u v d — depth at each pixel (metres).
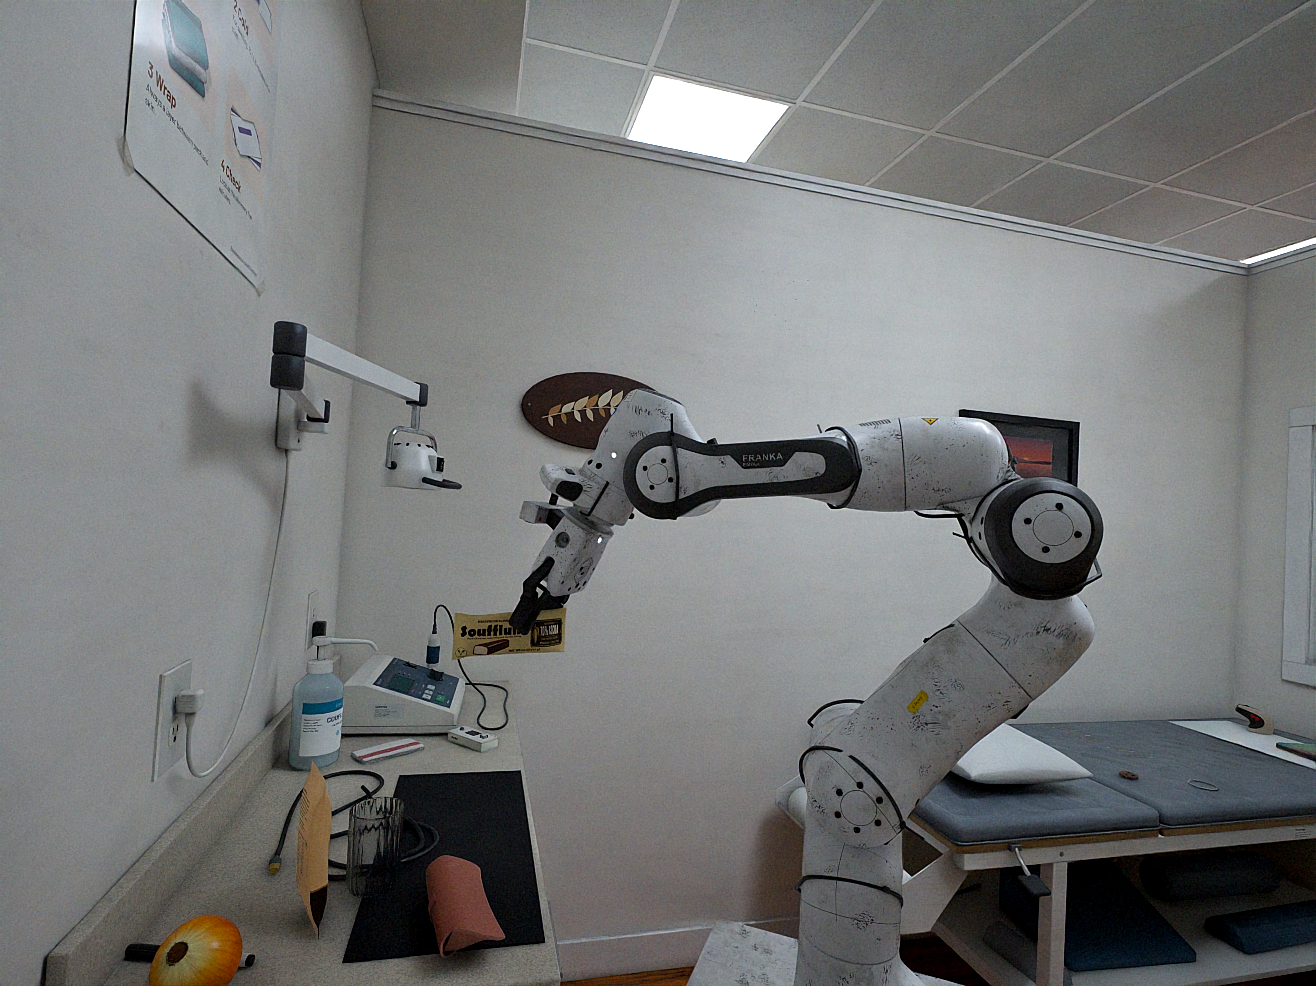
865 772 0.654
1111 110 2.580
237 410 0.980
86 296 0.597
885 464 0.729
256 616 1.127
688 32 2.291
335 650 1.789
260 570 1.133
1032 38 2.227
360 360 1.000
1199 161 2.888
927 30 2.218
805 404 2.150
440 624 1.857
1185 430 2.554
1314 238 3.525
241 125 0.917
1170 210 3.328
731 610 2.076
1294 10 2.045
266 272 1.066
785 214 2.142
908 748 0.678
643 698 2.001
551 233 1.951
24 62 0.501
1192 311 2.571
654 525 2.017
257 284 1.023
